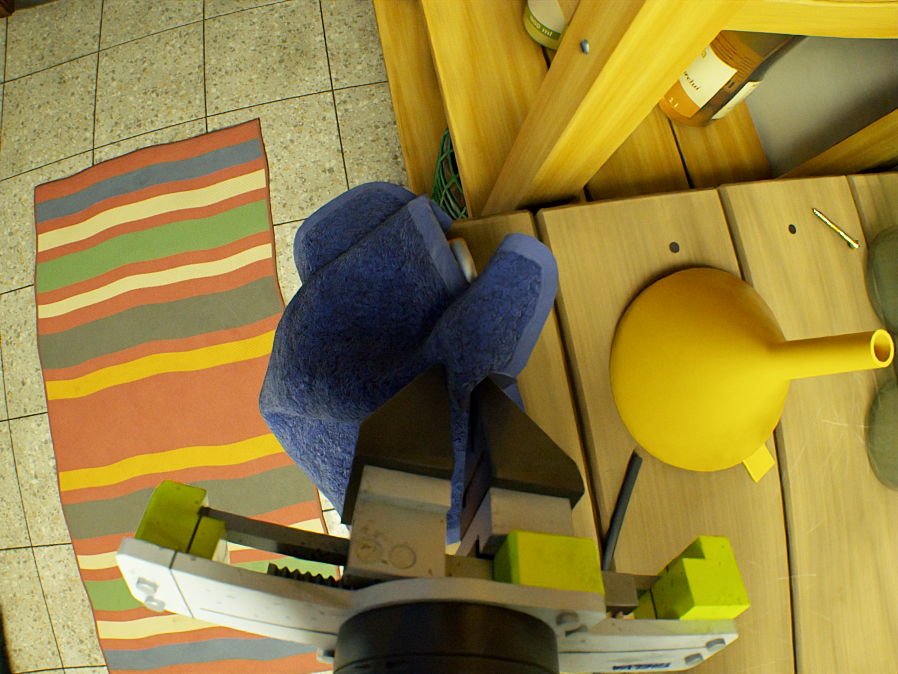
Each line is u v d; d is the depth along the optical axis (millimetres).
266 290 1067
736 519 272
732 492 274
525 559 116
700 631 121
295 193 1106
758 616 266
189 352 1042
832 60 401
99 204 1057
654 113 516
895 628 272
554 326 275
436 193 914
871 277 299
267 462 1032
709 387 230
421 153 1034
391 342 229
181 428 1023
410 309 237
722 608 121
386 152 1133
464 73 503
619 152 506
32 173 1059
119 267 1049
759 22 206
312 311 241
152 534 116
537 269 181
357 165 1124
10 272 1028
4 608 935
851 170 379
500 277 179
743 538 271
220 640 976
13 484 974
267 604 110
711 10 144
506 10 517
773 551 272
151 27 1126
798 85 454
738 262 295
